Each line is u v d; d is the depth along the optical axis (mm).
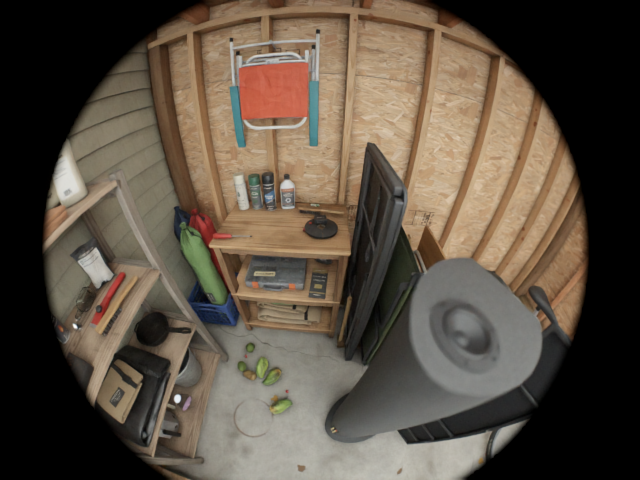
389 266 984
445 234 1406
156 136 981
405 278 778
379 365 354
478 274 354
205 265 1168
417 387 218
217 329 1533
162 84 806
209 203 1426
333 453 916
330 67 853
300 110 883
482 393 170
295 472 822
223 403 1114
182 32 622
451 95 857
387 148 1113
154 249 680
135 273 686
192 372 997
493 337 232
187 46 736
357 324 1019
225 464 812
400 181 602
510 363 199
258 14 610
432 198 1286
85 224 586
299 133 1098
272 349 1441
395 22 627
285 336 1526
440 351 218
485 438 827
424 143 987
